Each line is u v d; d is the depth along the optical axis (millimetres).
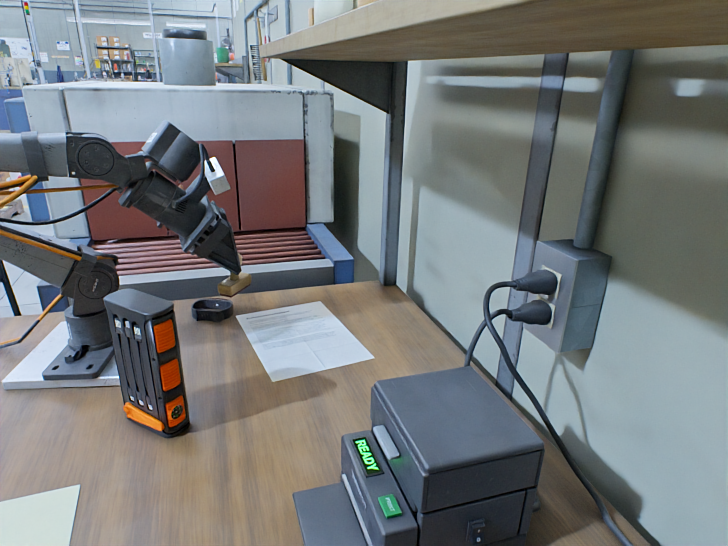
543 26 253
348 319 925
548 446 615
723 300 439
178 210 745
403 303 995
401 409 457
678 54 457
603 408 590
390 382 497
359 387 723
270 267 1107
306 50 554
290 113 1265
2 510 508
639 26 243
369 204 1349
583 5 180
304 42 523
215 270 1081
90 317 735
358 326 900
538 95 642
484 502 425
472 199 831
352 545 449
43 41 16612
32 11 16234
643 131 500
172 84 1421
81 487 539
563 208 622
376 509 426
